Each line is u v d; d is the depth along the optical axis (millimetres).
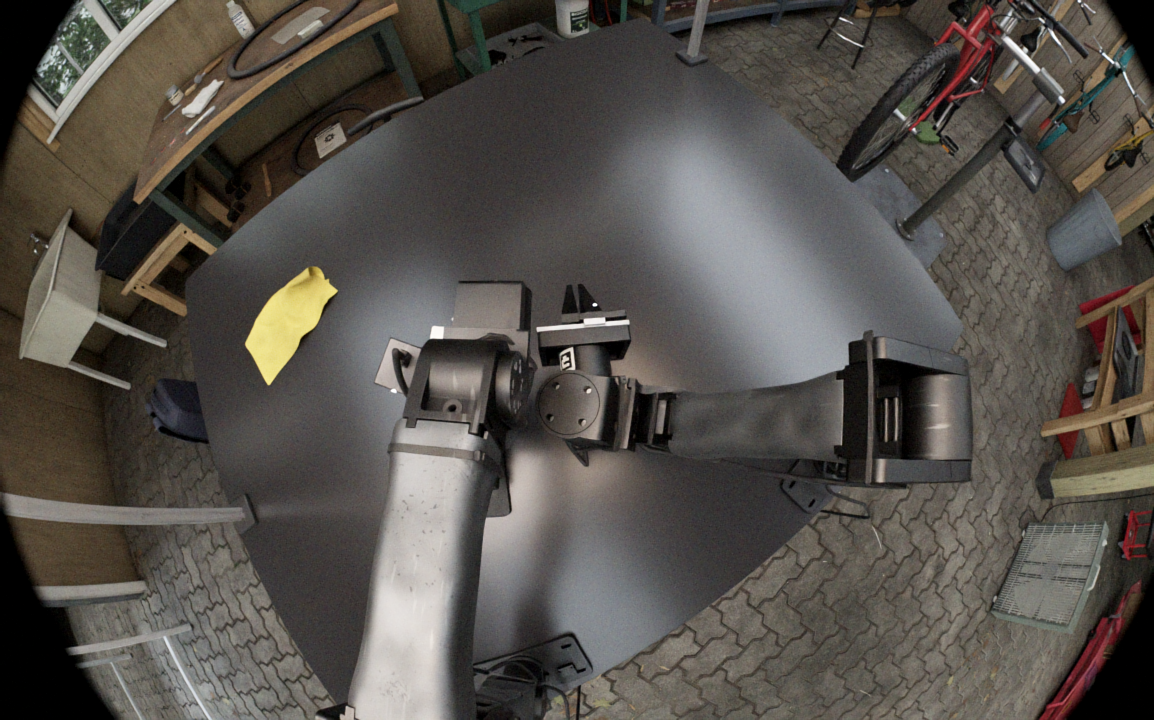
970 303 1444
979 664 852
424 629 144
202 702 652
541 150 722
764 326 608
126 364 1365
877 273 640
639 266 641
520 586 490
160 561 1030
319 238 672
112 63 542
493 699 212
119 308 1364
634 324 610
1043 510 1074
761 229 665
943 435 185
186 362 1374
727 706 967
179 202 920
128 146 884
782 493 526
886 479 170
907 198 1624
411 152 732
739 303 620
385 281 638
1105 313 1114
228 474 524
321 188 713
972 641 913
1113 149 1087
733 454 291
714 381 582
